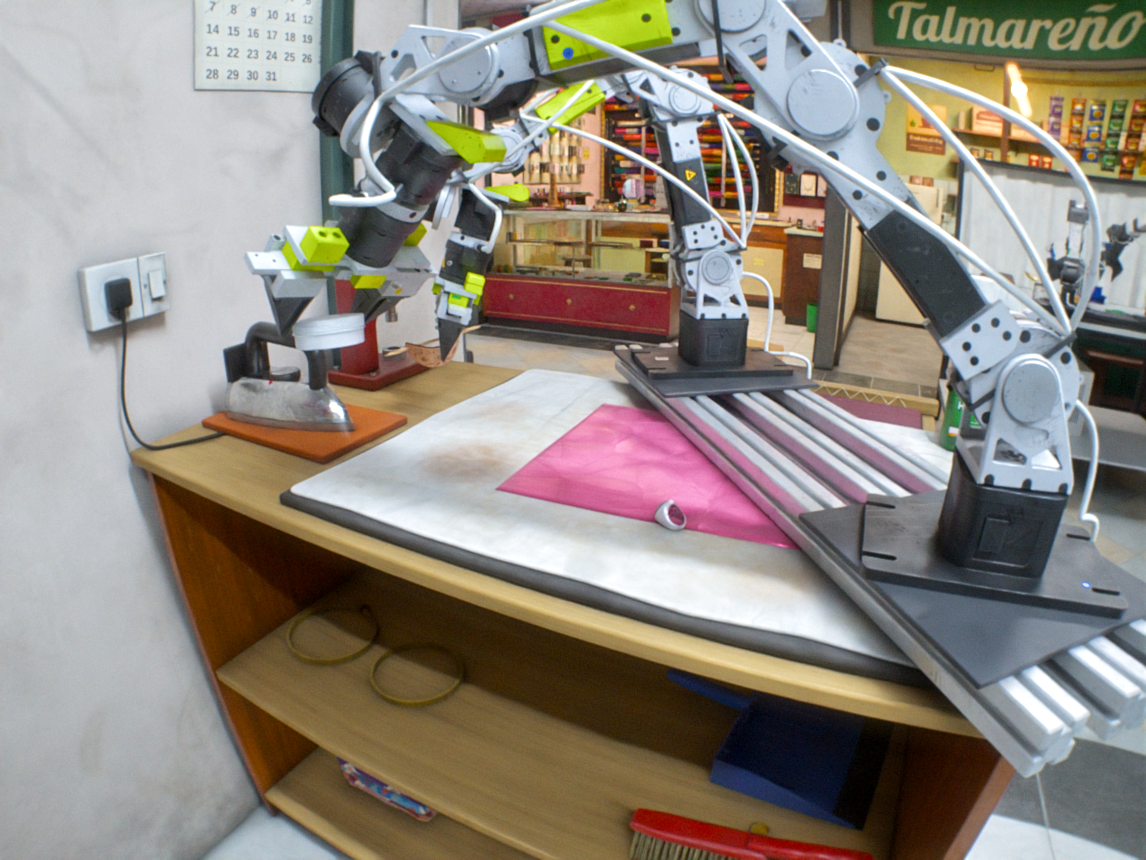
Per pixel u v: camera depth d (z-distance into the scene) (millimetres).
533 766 822
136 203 756
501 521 615
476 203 799
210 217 878
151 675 879
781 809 735
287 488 706
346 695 933
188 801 946
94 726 780
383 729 873
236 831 1038
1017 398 371
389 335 1308
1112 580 387
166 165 784
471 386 1060
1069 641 345
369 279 528
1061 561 417
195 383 914
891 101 5440
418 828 1032
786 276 5309
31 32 581
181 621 933
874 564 435
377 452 765
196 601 910
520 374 1068
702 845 638
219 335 940
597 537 588
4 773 669
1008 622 373
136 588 850
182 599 933
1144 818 1006
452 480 697
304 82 966
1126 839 970
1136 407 2692
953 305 372
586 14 379
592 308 4793
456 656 1021
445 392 1031
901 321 5587
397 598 1182
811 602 489
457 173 771
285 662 992
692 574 531
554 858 681
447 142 455
